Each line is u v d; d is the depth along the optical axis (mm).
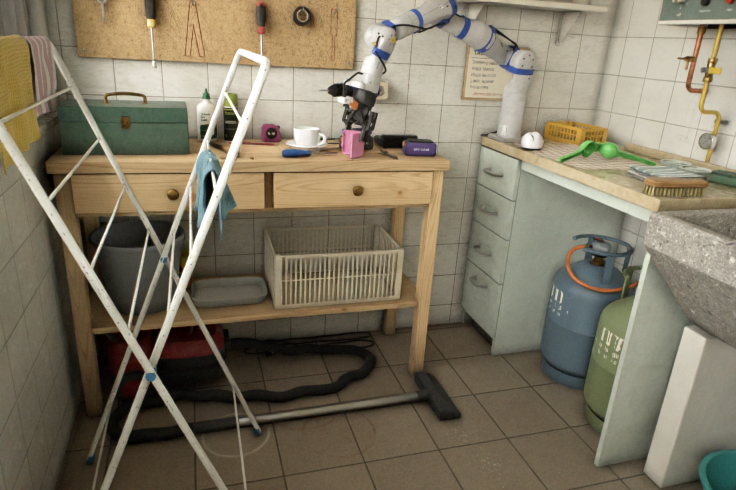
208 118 1901
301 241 2250
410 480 1654
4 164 865
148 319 1825
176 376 1943
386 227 2341
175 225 1465
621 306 1834
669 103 2067
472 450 1793
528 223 2177
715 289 1282
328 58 2012
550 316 2168
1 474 1157
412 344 2151
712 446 1683
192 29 1851
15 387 1268
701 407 1600
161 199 1648
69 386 1766
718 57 1866
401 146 2024
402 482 1644
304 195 1773
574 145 2208
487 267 2328
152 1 1757
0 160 1188
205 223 937
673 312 1609
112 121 1616
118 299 1820
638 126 2216
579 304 2038
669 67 2059
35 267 1467
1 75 889
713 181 1688
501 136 2221
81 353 1754
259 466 1671
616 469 1750
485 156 2299
